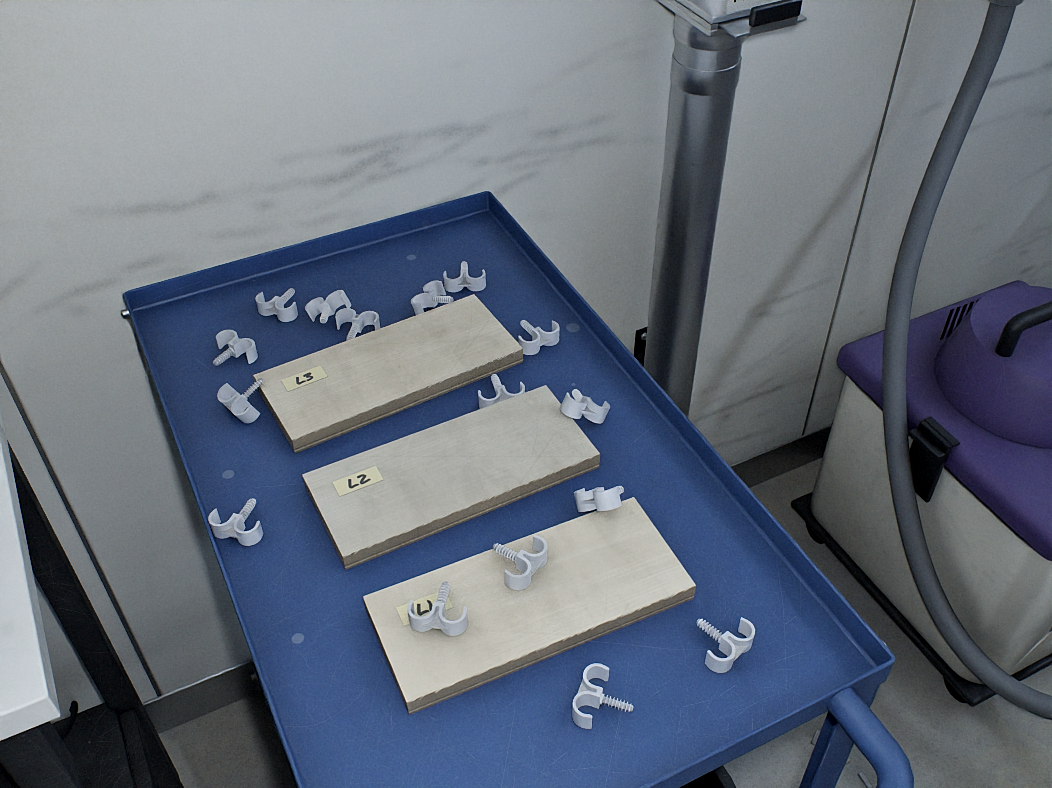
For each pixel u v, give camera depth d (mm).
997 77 1578
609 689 766
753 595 825
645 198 1401
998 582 1467
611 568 823
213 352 1040
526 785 713
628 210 1401
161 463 1305
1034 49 1577
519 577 797
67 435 1214
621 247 1439
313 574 842
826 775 863
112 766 1308
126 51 973
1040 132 1718
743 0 1073
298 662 784
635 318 1547
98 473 1269
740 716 749
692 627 804
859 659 783
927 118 1564
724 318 1646
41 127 981
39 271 1071
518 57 1172
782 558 851
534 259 1140
